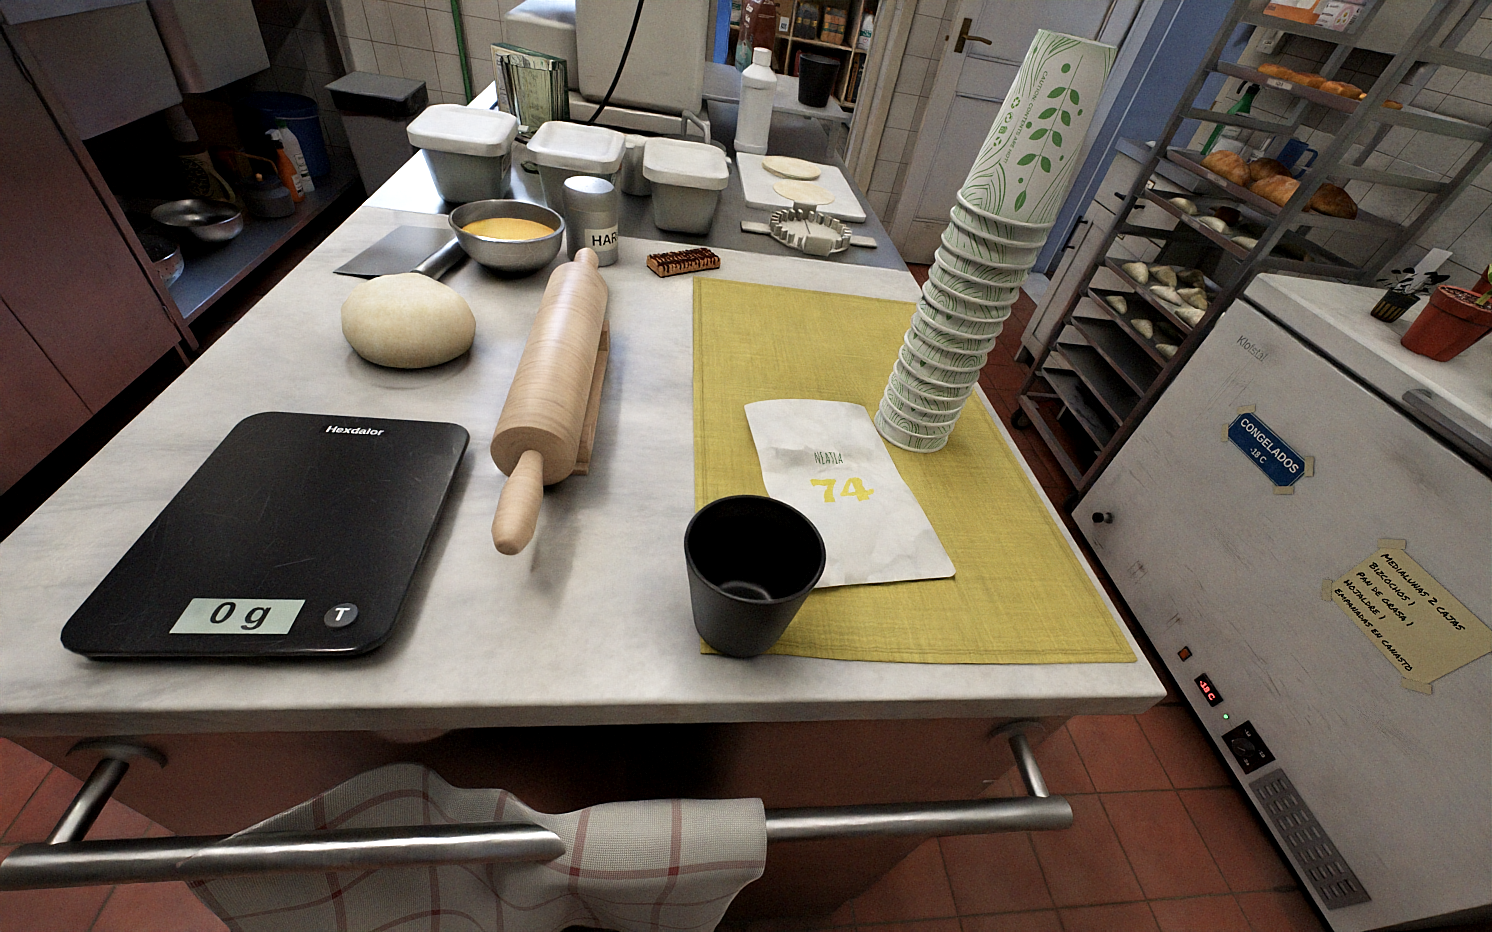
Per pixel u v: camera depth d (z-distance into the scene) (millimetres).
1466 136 1211
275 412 473
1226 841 1264
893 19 2745
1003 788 1269
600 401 578
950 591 474
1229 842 1263
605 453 527
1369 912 1060
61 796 1000
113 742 385
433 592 401
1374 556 1075
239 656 351
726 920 1012
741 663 400
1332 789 1125
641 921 497
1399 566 1039
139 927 901
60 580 366
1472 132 1206
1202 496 1422
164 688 332
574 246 761
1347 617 1114
